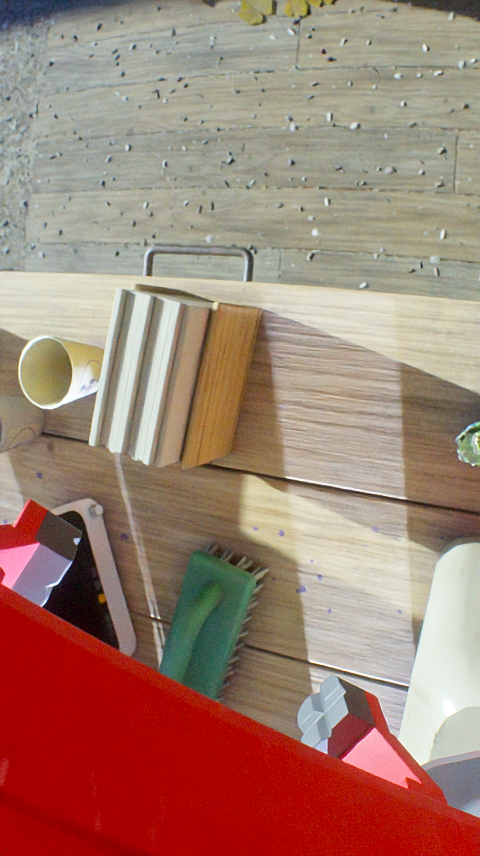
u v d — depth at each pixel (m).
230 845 0.080
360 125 1.355
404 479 0.516
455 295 1.322
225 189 1.498
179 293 0.559
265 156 1.451
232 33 1.443
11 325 0.659
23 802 0.067
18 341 0.658
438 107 1.283
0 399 0.598
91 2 1.588
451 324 0.488
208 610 0.523
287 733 0.585
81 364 0.554
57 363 0.603
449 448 0.499
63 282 0.627
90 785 0.075
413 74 1.293
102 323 0.613
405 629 0.529
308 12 1.364
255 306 0.546
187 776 0.087
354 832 0.097
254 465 0.567
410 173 1.327
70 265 1.699
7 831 0.064
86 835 0.069
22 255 1.762
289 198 1.440
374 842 0.097
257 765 0.098
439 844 0.106
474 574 0.410
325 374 0.533
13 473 0.681
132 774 0.081
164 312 0.457
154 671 0.105
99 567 0.618
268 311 0.546
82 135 1.641
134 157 1.586
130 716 0.091
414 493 0.514
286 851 0.084
